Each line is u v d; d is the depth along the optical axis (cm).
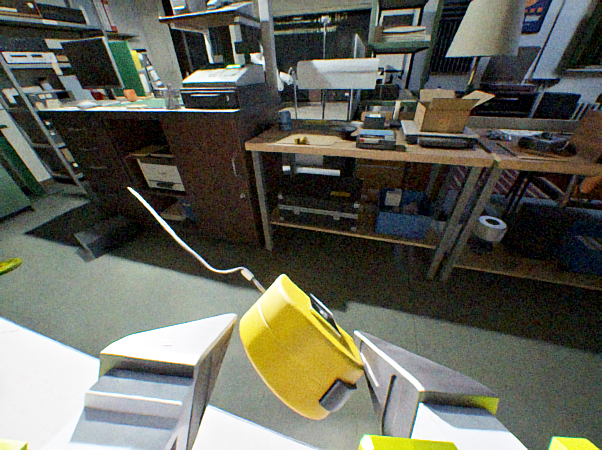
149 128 169.7
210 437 23.6
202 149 130.3
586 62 241.5
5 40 202.6
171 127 127.8
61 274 152.6
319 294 134.6
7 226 204.1
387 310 124.5
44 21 223.3
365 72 133.2
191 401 6.1
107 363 5.9
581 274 123.3
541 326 113.9
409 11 266.6
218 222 161.6
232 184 138.6
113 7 316.3
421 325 116.7
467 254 139.2
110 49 160.8
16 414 25.2
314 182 156.8
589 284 117.5
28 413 25.3
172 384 5.8
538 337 109.4
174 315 125.1
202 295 136.0
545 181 251.5
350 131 113.0
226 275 148.8
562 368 97.6
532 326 114.1
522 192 182.7
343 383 9.5
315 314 11.6
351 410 88.4
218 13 111.2
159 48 372.8
